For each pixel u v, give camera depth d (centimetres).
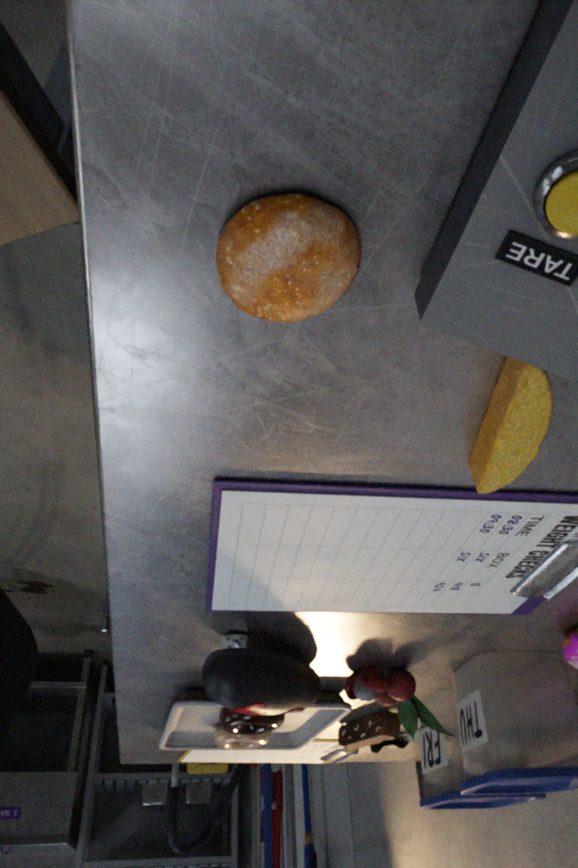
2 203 31.2
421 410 35.3
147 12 18.9
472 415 35.9
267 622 62.0
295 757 122.6
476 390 34.0
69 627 310.9
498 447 34.3
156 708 88.2
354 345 30.8
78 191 23.7
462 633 67.1
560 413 36.0
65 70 36.9
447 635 67.5
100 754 364.2
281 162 22.9
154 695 82.5
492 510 44.2
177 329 29.5
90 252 25.8
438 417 35.9
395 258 26.7
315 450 38.1
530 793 74.9
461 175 23.7
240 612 59.5
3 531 228.7
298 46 19.8
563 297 23.6
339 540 47.0
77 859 299.4
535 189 21.0
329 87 20.9
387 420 35.9
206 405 34.1
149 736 103.3
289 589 54.3
